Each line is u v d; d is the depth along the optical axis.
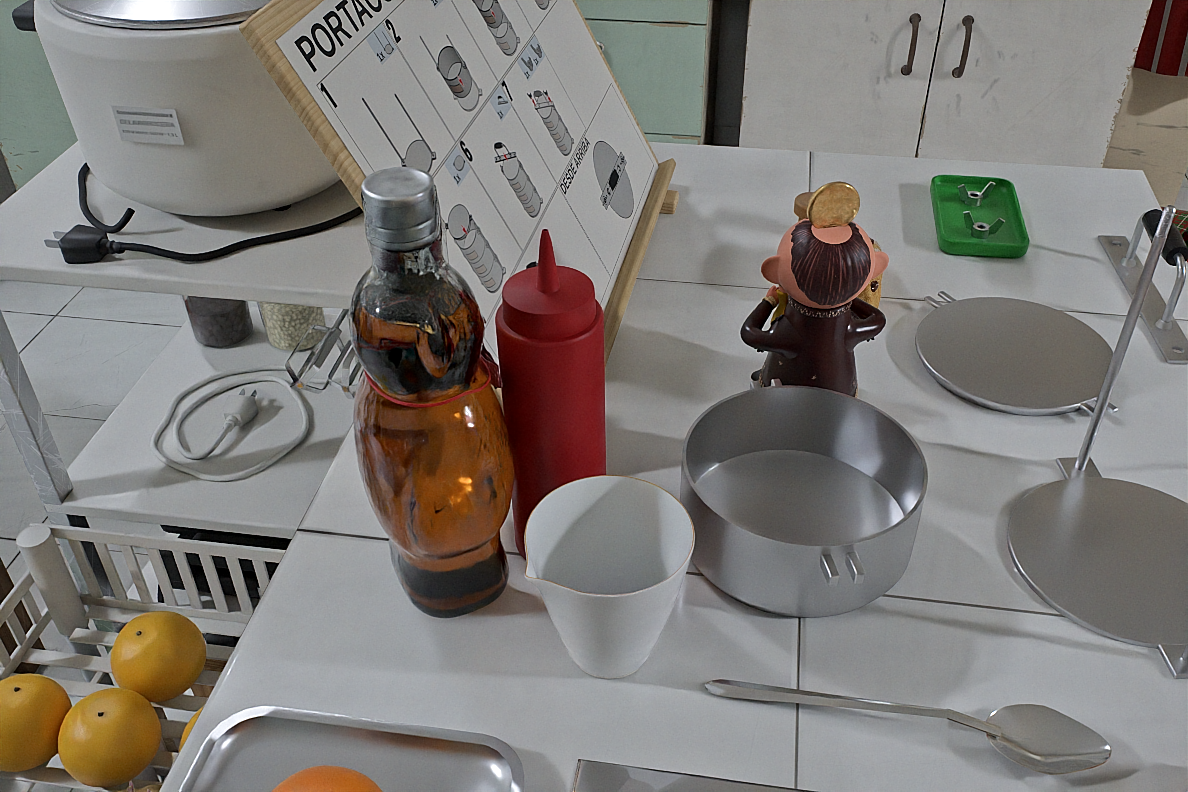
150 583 1.212
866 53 2.096
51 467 1.016
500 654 0.595
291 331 1.201
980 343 0.798
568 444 0.582
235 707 0.571
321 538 0.665
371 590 0.632
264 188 0.880
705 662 0.590
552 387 0.557
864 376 0.785
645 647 0.561
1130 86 2.451
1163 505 0.675
